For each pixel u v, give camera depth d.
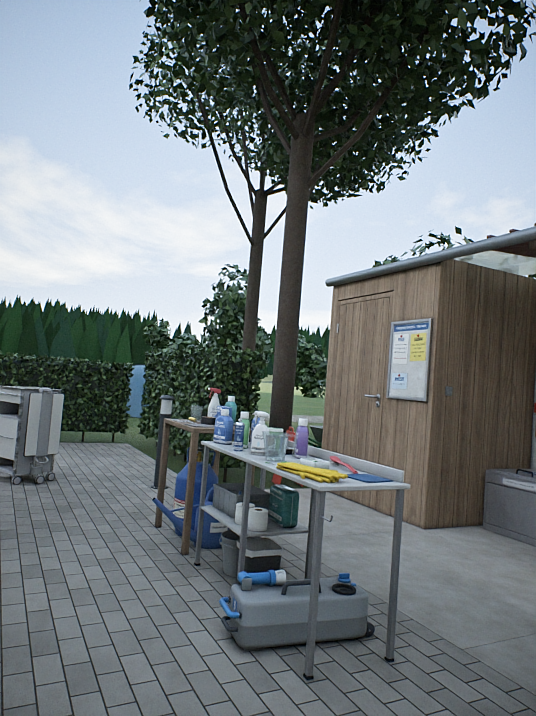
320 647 2.227
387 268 4.942
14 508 4.005
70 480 5.158
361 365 5.275
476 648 2.332
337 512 4.686
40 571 2.816
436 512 4.397
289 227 7.803
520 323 4.889
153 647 2.121
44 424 4.875
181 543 3.468
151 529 3.730
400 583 3.053
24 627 2.204
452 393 4.491
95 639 2.149
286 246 7.797
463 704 1.899
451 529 4.405
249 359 5.861
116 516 3.997
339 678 2.001
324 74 7.221
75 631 2.202
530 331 4.952
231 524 2.743
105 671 1.927
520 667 2.198
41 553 3.087
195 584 2.798
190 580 2.848
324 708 1.808
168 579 2.838
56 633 2.174
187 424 3.427
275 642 2.164
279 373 7.683
